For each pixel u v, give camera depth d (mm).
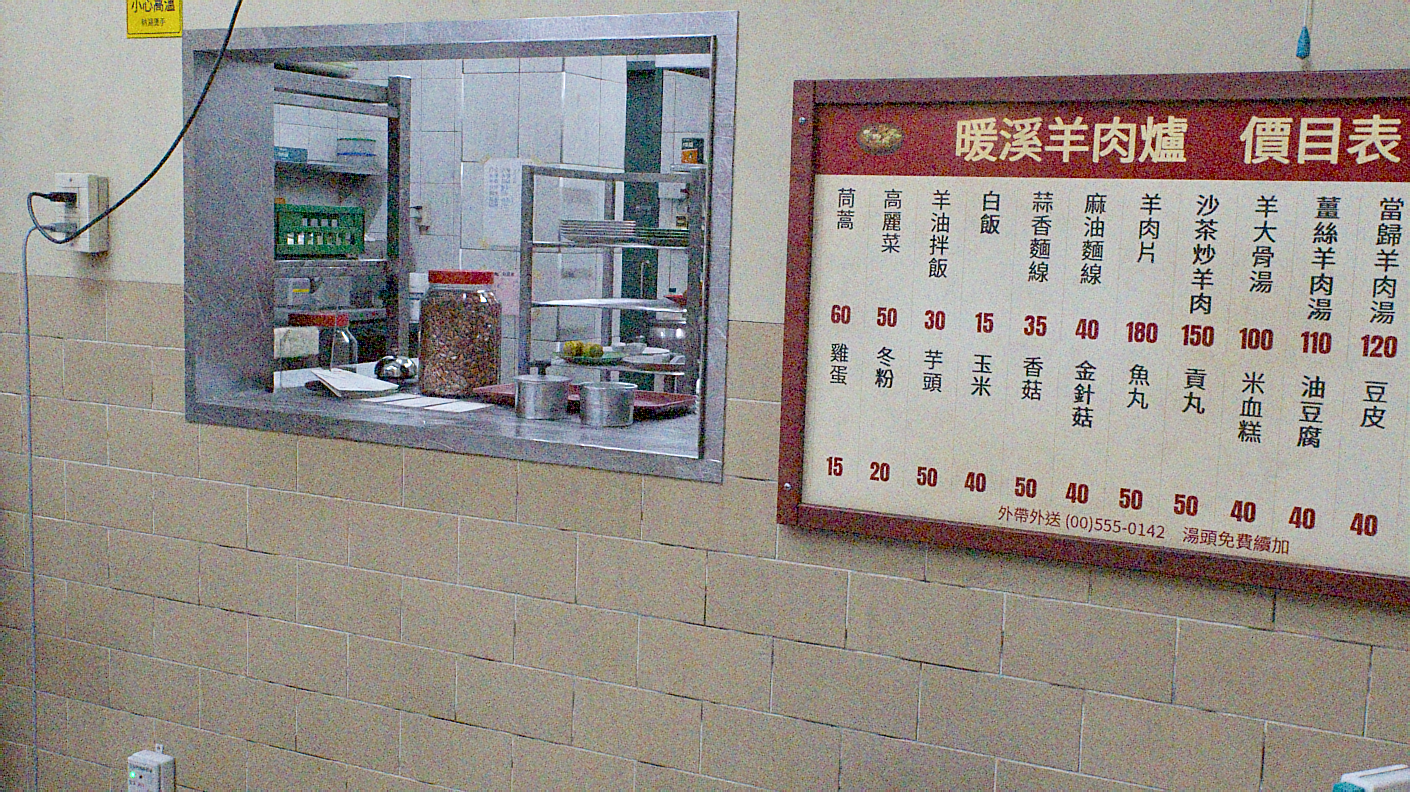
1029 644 1838
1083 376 1768
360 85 2839
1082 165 1748
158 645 2514
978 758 1879
